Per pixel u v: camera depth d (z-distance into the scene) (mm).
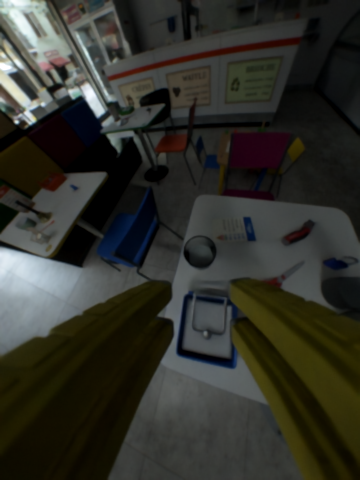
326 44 2129
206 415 671
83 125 1413
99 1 1950
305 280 327
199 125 2348
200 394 723
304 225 392
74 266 1332
